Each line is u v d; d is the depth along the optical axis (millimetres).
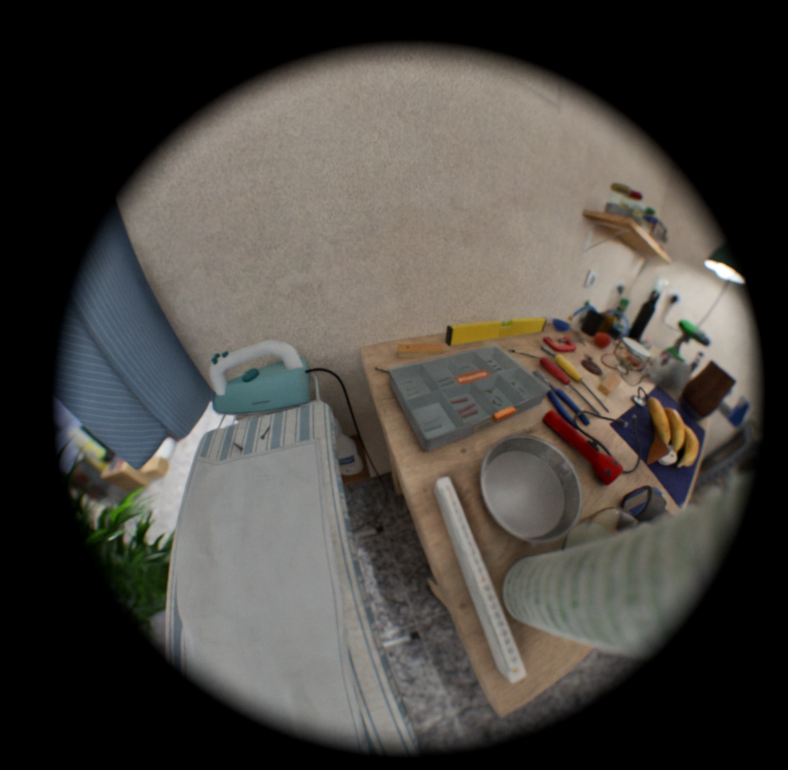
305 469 292
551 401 371
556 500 224
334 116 166
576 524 173
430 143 240
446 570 186
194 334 331
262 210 244
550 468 259
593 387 410
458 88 154
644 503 158
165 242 188
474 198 341
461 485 262
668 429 243
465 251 434
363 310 467
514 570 173
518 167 294
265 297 359
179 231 192
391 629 598
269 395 373
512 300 582
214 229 225
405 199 317
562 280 576
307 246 325
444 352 494
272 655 104
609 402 372
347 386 610
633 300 736
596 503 220
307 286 381
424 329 563
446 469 280
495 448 262
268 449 317
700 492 390
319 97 132
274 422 361
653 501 150
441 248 414
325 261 359
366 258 384
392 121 196
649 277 602
